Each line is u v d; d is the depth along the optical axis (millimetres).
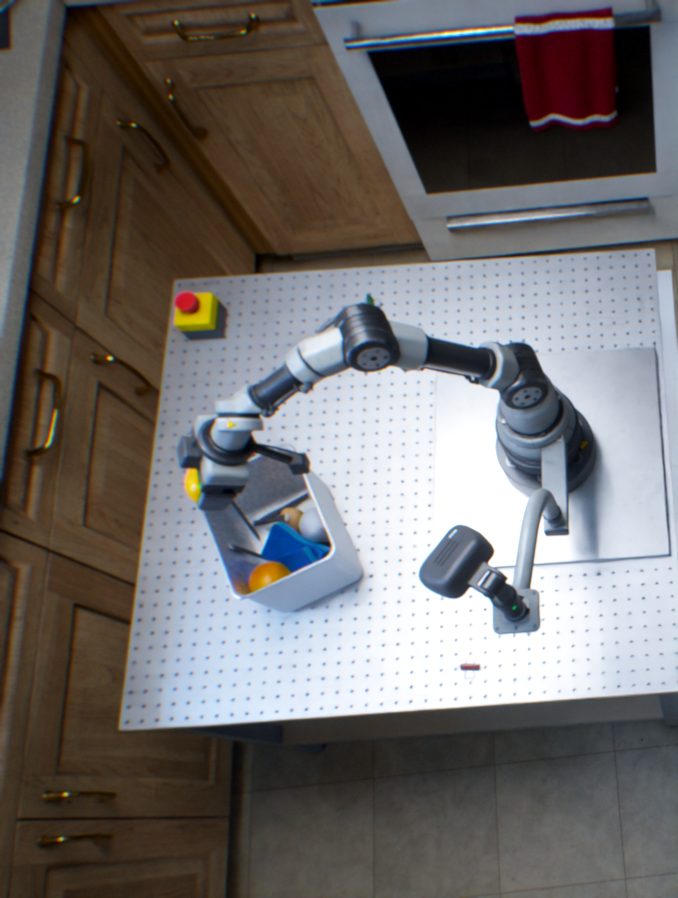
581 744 2040
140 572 1444
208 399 1540
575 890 1943
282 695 1380
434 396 1538
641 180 2166
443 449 1493
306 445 1511
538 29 1652
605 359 1543
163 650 1403
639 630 1406
